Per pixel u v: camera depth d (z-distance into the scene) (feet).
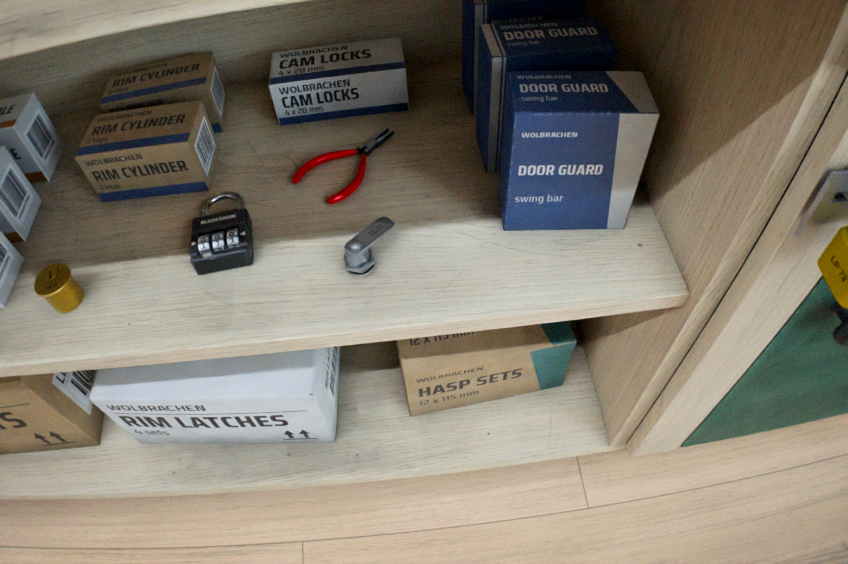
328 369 2.149
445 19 1.930
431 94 1.936
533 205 1.476
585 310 1.420
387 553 2.284
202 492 2.174
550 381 2.279
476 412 2.291
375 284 1.476
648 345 1.717
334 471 2.174
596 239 1.527
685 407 1.777
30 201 1.680
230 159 1.795
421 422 2.278
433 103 1.905
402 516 2.373
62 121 2.005
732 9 1.041
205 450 2.242
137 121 1.634
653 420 1.882
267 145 1.824
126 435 2.289
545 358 2.106
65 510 2.413
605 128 1.269
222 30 1.869
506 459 2.169
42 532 2.348
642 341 1.762
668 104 1.398
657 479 2.394
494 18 1.582
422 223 1.590
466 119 1.847
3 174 1.544
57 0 0.547
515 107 1.254
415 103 1.910
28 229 1.660
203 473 2.185
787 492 2.298
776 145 0.981
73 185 1.780
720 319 1.387
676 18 1.277
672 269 1.456
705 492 2.340
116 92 1.741
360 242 1.440
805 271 1.202
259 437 2.186
